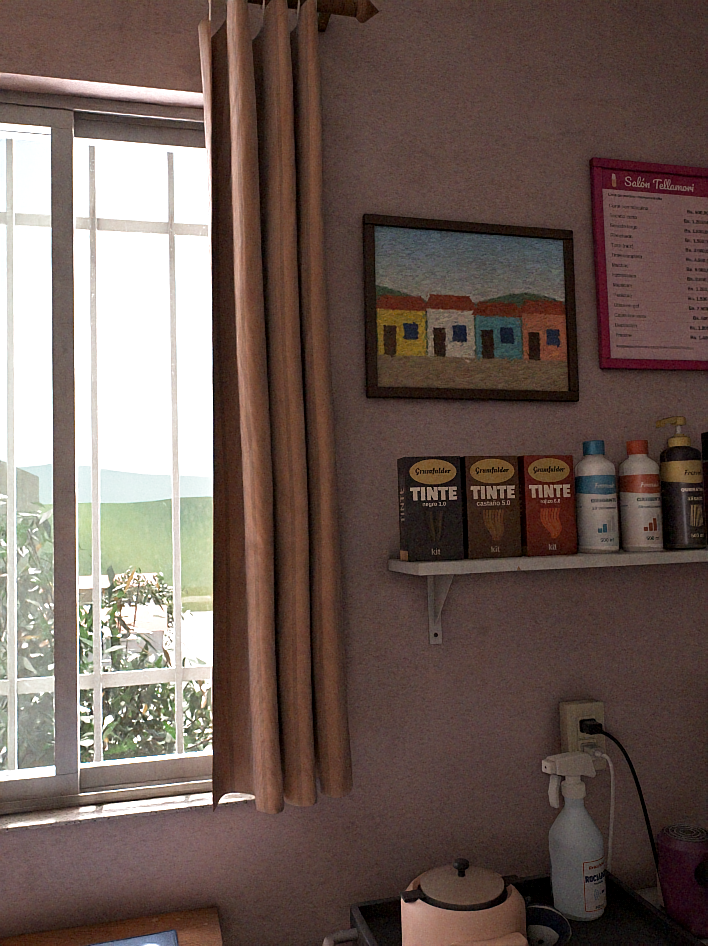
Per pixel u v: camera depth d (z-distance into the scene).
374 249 1.351
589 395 1.451
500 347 1.403
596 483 1.318
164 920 1.180
